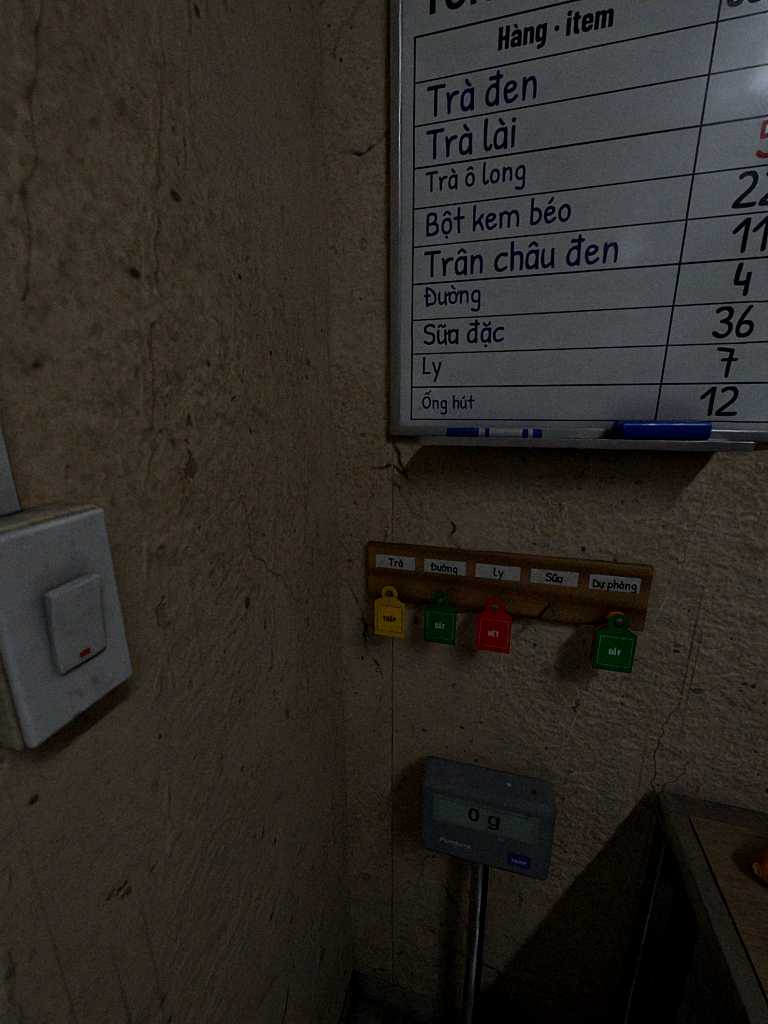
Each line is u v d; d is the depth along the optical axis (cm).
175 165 36.1
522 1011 96.5
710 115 50.1
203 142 39.0
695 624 65.8
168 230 35.8
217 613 45.6
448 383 65.7
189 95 37.1
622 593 66.0
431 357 65.4
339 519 77.9
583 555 67.8
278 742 61.1
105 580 27.5
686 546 63.4
